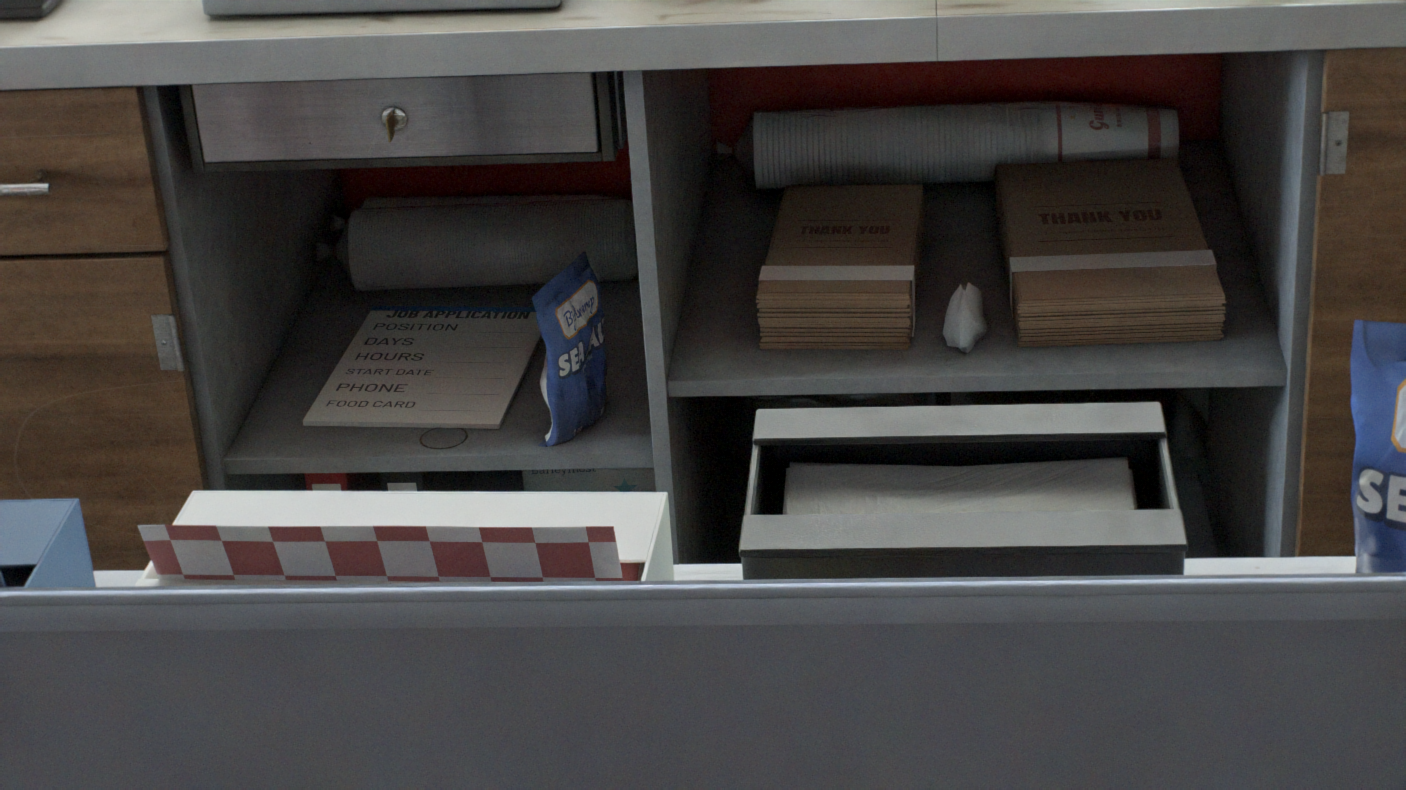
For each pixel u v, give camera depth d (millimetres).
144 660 600
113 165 2314
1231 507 2834
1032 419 1166
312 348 2714
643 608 586
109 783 614
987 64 2874
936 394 2488
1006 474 1174
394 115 2297
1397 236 2249
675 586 590
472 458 2470
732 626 584
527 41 2217
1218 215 2694
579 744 599
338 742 604
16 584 1219
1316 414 2339
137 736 608
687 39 2204
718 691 590
